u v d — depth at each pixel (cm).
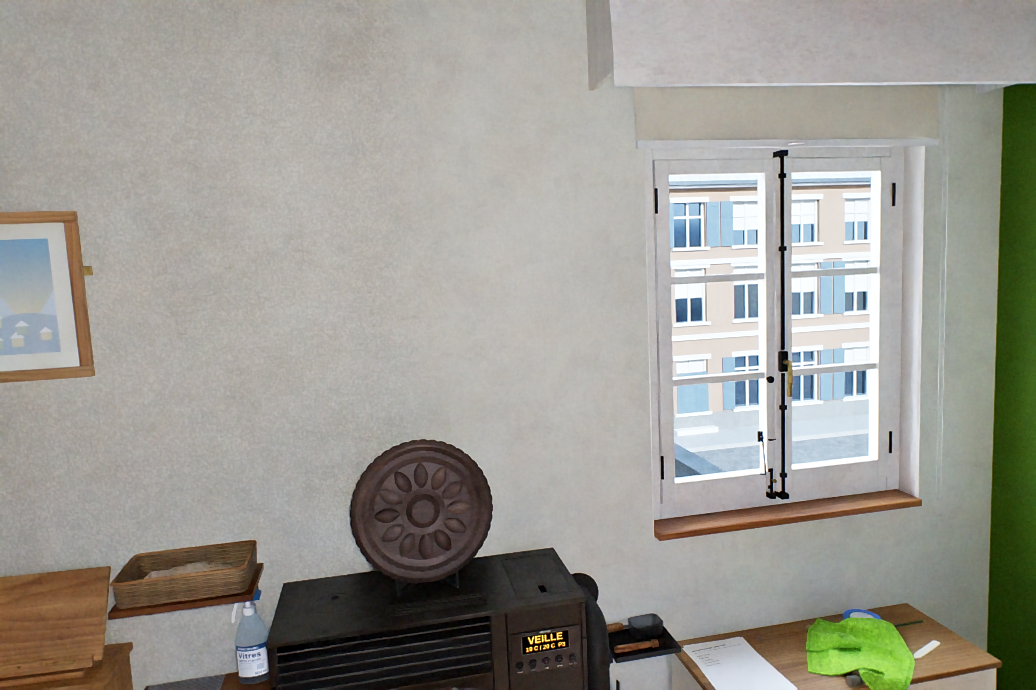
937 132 229.7
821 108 218.0
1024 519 236.3
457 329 202.2
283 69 185.6
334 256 192.9
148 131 180.1
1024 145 227.4
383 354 198.4
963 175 233.4
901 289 241.8
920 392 238.1
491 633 170.4
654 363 224.9
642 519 220.5
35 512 183.1
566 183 204.9
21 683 170.0
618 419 215.5
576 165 205.0
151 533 189.8
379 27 189.7
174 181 182.6
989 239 238.1
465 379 204.1
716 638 225.4
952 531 246.6
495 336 204.8
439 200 197.5
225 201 185.7
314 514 198.6
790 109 215.8
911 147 233.9
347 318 195.3
